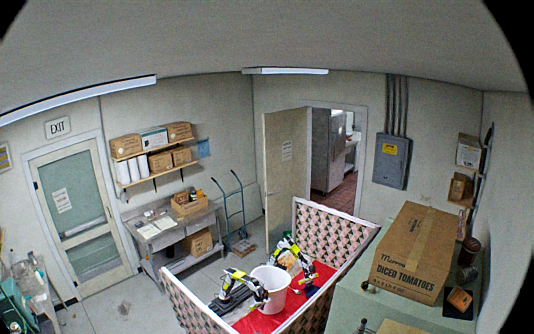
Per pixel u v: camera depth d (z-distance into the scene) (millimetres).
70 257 2670
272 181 3560
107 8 150
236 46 585
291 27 348
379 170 3111
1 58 135
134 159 2884
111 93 2704
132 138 2805
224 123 4113
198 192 3428
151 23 241
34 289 1771
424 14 173
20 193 2043
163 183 3564
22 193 2065
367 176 3383
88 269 2892
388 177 3043
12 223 1977
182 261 3426
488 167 1385
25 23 99
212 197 4285
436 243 858
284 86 3894
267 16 273
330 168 5275
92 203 2835
